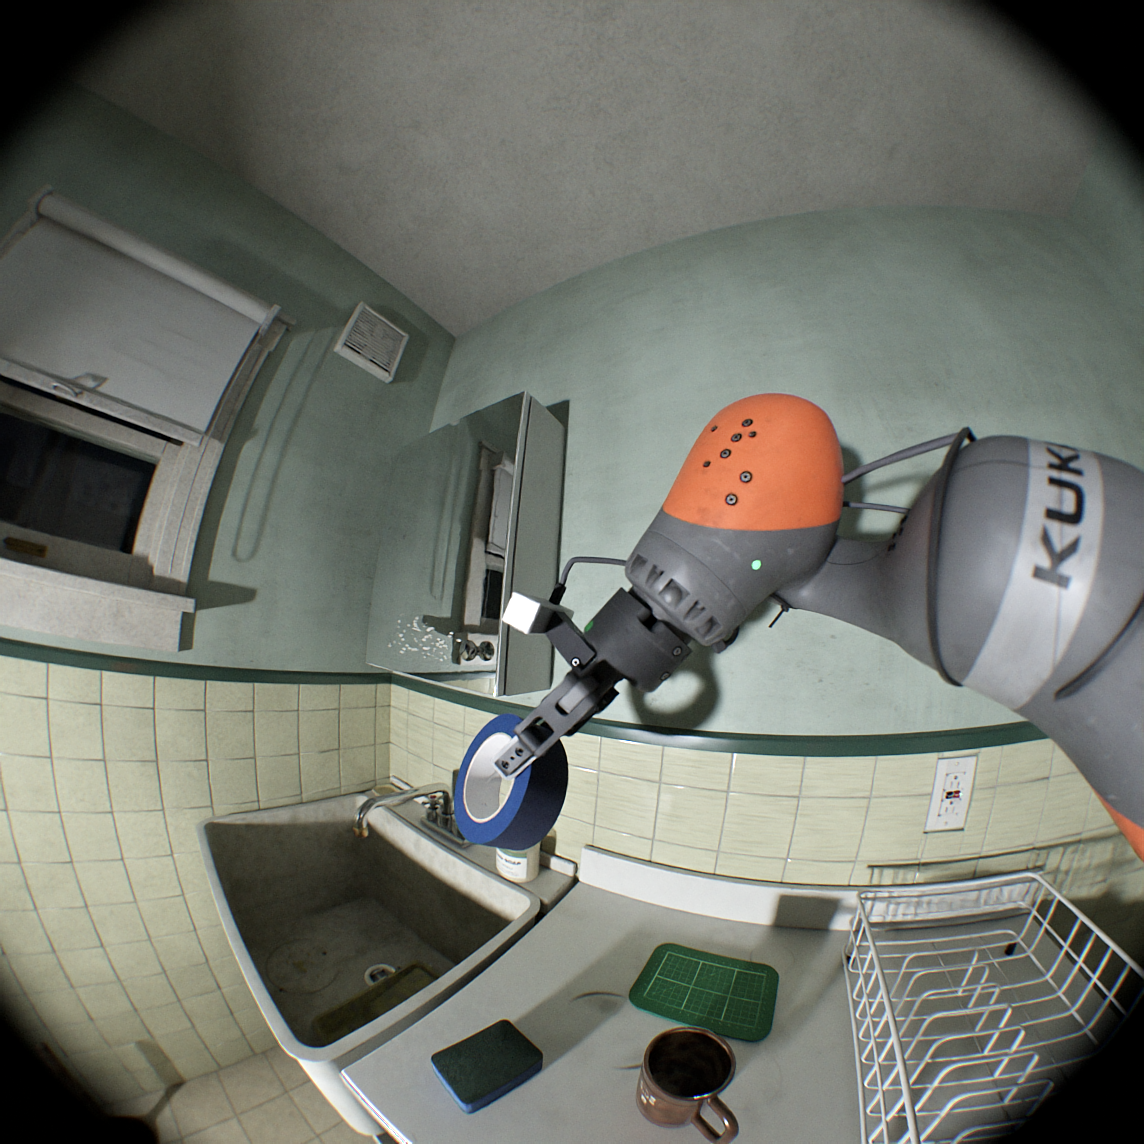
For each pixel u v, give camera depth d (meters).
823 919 0.273
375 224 0.612
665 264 0.688
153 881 0.230
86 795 0.185
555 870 0.516
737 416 0.216
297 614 0.667
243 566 0.560
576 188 0.562
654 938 0.329
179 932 0.217
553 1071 0.123
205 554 0.485
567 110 0.352
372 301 0.795
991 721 0.240
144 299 0.254
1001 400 0.267
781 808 0.379
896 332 0.383
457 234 0.693
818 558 0.213
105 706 0.267
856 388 0.427
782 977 0.207
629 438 0.645
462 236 0.702
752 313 0.547
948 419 0.331
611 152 0.454
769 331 0.524
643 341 0.674
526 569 0.584
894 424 0.387
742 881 0.363
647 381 0.649
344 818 0.638
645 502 0.603
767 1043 0.120
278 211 0.455
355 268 0.719
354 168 0.426
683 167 0.466
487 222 0.663
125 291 0.212
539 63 0.238
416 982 0.353
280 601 0.633
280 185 0.395
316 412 0.699
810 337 0.478
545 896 0.436
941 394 0.337
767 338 0.525
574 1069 0.126
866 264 0.411
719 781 0.437
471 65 0.230
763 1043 0.122
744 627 0.478
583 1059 0.139
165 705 0.375
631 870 0.446
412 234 0.671
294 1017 0.191
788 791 0.382
